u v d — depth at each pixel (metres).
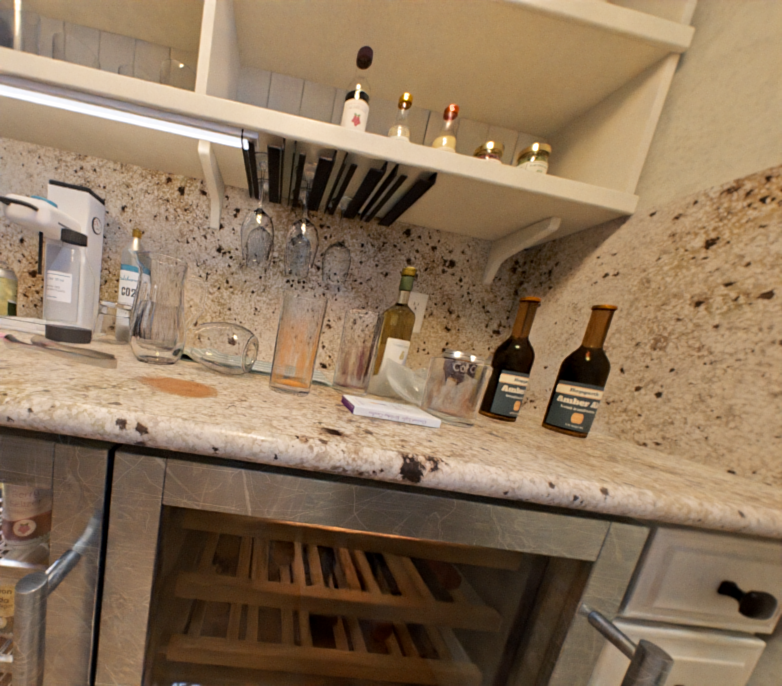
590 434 0.547
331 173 0.633
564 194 0.571
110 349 0.542
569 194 0.571
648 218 0.559
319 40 0.644
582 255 0.672
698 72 0.535
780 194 0.411
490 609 0.422
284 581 0.549
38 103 0.573
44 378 0.284
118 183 0.756
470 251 0.823
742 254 0.436
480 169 0.556
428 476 0.246
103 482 0.282
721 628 0.372
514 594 0.420
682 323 0.489
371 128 0.773
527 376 0.505
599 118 0.665
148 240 0.782
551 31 0.552
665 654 0.280
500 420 0.523
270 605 0.391
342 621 0.516
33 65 0.498
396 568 0.492
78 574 0.297
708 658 0.355
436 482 0.248
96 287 0.740
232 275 0.806
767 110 0.447
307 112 0.760
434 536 0.308
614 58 0.578
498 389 0.519
